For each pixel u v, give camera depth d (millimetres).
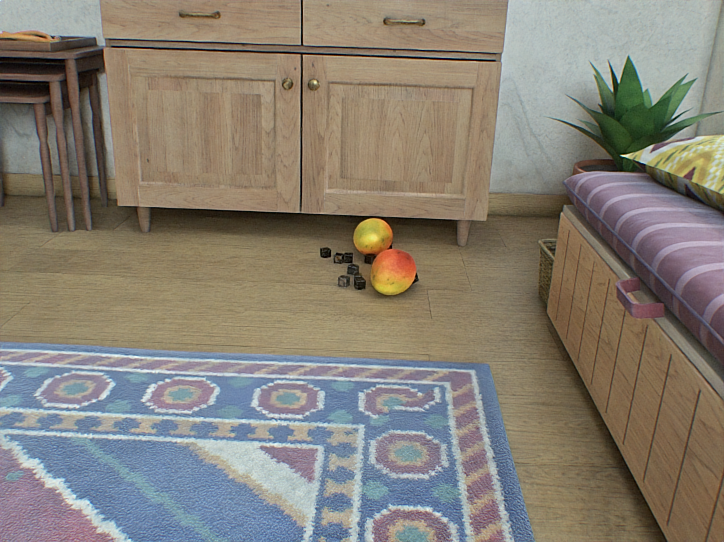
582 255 1400
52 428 1234
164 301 1775
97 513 1035
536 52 2412
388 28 1980
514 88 2458
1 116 2547
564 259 1529
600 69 2425
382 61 2013
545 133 2511
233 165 2137
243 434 1237
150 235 2257
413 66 2016
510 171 2564
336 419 1290
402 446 1219
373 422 1285
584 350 1360
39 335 1575
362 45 1999
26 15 2417
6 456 1155
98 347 1519
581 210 1414
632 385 1106
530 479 1154
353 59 2014
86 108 2527
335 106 2068
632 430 1097
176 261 2043
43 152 2152
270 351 1543
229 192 2167
